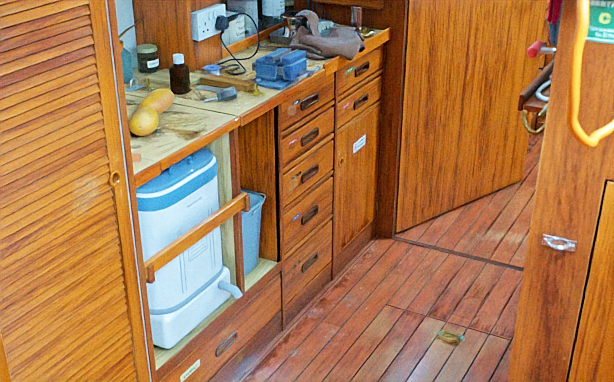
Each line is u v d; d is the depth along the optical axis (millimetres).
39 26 1474
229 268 2406
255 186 2529
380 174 3210
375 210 3268
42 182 1574
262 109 2238
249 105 2224
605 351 1231
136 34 2501
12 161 1498
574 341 1263
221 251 2326
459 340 2698
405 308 2864
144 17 2458
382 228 3315
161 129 2064
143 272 1918
